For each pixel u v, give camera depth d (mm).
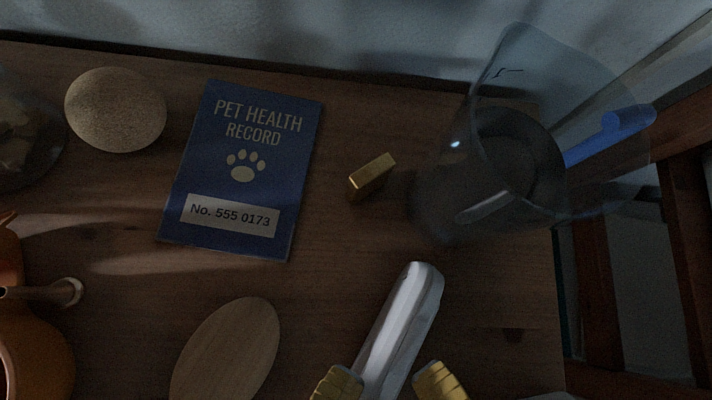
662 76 376
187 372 254
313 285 314
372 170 290
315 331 305
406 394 302
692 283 393
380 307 318
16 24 336
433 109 378
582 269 516
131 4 308
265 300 279
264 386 288
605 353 464
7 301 258
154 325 288
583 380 488
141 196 313
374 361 249
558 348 331
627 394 419
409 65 374
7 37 354
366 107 368
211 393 253
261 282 309
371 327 312
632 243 641
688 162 434
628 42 330
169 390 278
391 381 244
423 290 261
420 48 348
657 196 768
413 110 375
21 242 290
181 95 342
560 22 310
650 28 313
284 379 292
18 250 283
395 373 244
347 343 306
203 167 321
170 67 348
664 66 361
